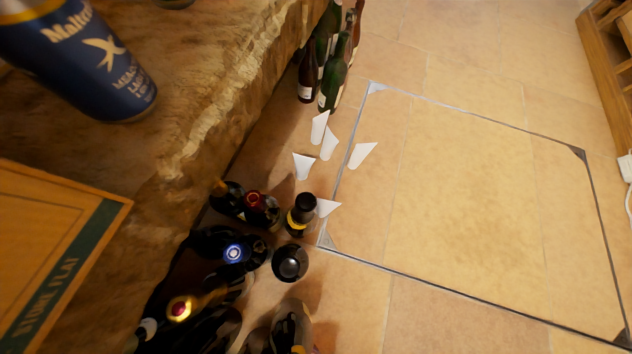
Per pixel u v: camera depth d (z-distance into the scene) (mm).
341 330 533
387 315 561
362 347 525
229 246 308
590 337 598
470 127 859
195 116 234
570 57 1153
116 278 186
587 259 692
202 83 237
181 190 231
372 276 592
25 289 120
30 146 187
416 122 834
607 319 624
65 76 144
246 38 283
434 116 859
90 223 145
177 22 268
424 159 769
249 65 291
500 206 730
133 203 176
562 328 598
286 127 752
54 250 128
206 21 275
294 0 339
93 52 145
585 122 957
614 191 819
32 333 130
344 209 658
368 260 608
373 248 622
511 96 966
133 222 179
